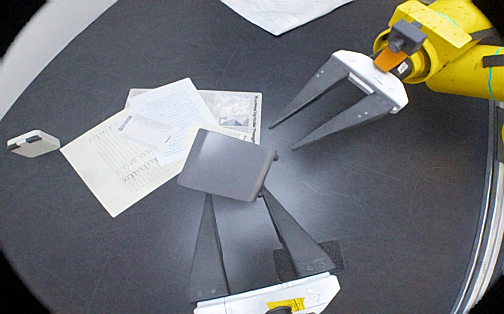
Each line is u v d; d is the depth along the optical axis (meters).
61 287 0.381
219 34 0.605
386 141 0.516
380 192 0.475
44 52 0.528
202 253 0.219
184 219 0.440
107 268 0.401
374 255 0.431
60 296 0.374
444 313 0.391
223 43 0.594
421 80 0.310
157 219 0.438
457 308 0.380
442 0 0.289
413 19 0.254
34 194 0.439
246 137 0.503
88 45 0.580
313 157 0.495
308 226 0.446
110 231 0.425
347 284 0.411
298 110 0.306
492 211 0.434
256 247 0.429
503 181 0.460
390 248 0.436
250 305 0.179
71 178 0.456
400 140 0.518
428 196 0.476
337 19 0.648
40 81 0.536
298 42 0.606
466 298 0.375
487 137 0.535
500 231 0.414
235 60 0.575
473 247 0.437
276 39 0.606
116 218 0.434
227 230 0.437
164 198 0.452
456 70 0.331
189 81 0.547
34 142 0.420
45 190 0.444
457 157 0.511
